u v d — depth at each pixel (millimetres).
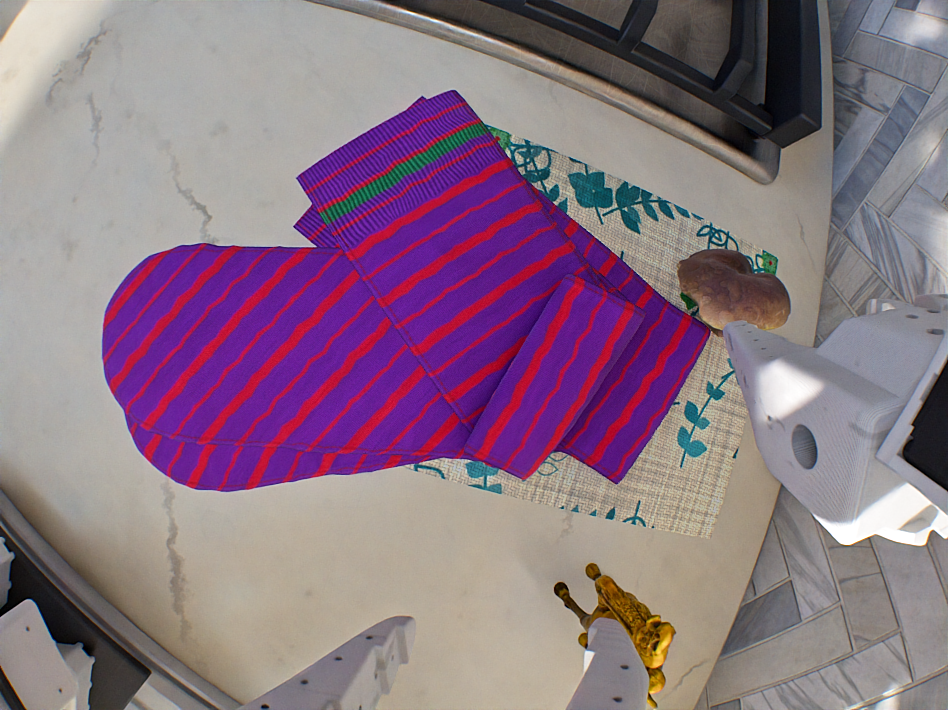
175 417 183
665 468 222
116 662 142
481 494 208
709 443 227
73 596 161
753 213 241
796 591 197
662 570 222
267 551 191
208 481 186
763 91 239
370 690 84
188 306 186
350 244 196
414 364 199
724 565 229
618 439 208
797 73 195
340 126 204
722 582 228
